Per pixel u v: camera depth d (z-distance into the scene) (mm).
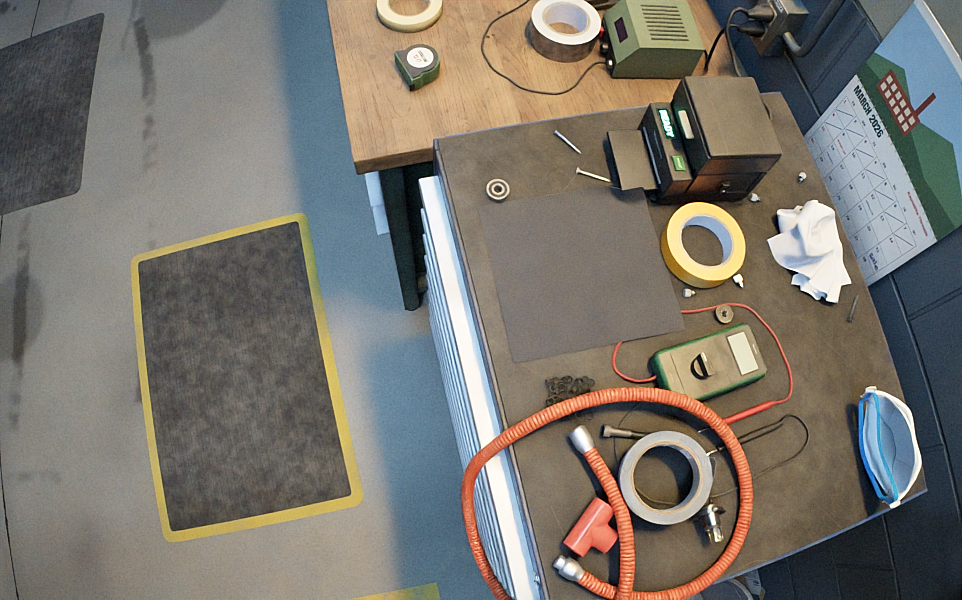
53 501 1643
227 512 1659
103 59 2151
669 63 1025
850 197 890
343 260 1910
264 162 2010
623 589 680
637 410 785
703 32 1113
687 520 743
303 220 1942
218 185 1980
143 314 1828
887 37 709
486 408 829
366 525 1673
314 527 1666
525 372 797
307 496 1684
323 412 1758
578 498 750
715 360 776
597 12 1115
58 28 2207
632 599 696
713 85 785
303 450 1722
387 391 1791
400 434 1754
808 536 736
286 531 1659
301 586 1614
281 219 1942
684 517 690
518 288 829
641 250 852
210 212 1949
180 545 1631
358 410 1771
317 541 1654
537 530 737
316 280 1884
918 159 719
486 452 775
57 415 1727
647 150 875
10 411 1721
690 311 825
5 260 1880
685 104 795
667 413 785
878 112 776
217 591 1596
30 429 1707
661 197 853
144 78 2118
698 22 1121
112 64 2142
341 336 1836
